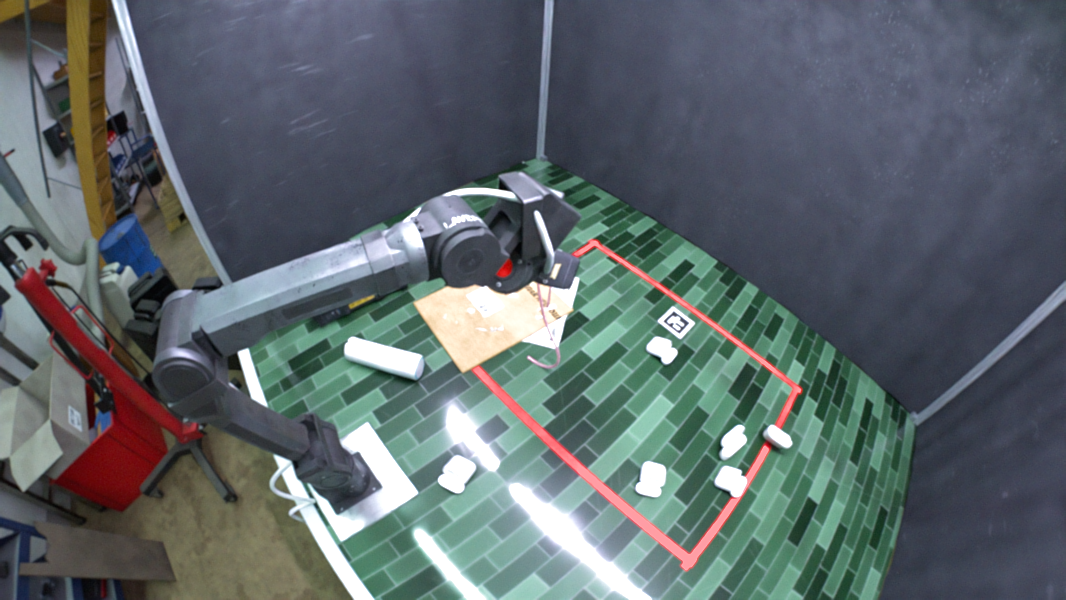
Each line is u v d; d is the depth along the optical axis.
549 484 0.565
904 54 0.345
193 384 0.217
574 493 0.553
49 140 1.312
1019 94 0.187
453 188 1.165
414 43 0.782
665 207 1.047
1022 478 0.168
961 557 0.199
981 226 0.335
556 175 1.252
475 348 0.751
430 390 0.683
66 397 0.676
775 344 0.770
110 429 0.774
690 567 0.445
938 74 0.304
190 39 0.408
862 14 0.370
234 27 0.465
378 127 0.866
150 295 1.271
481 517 0.520
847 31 0.417
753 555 0.440
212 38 0.442
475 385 0.696
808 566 0.398
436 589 0.427
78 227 1.745
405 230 0.300
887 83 0.406
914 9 0.280
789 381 0.694
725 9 0.601
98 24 1.151
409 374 0.670
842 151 0.563
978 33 0.204
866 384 0.666
